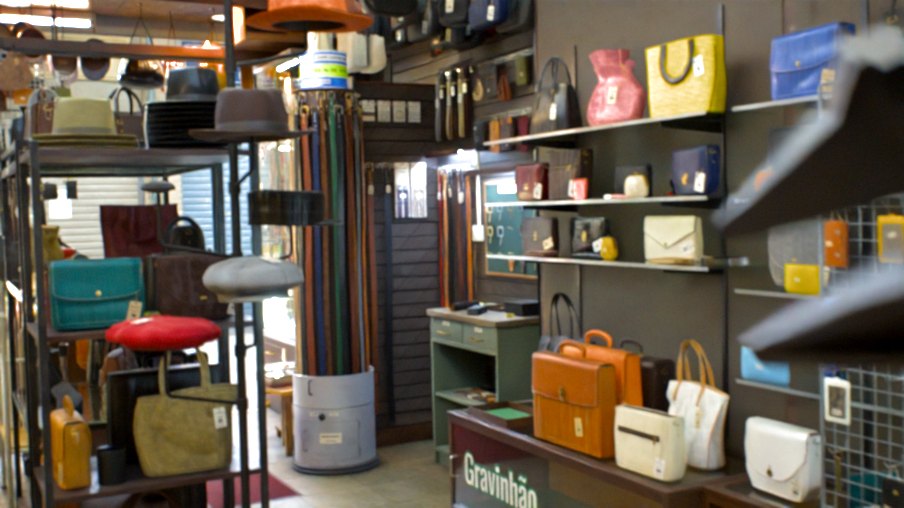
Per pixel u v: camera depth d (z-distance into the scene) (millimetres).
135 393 2965
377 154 5362
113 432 2934
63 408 3111
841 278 2619
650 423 2891
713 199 3165
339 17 2458
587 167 3594
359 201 4918
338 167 4819
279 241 6978
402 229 5437
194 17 6720
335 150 4831
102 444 4460
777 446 2665
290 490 4584
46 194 5697
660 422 2858
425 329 5534
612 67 3371
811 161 359
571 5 3901
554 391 3323
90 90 10288
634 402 3185
